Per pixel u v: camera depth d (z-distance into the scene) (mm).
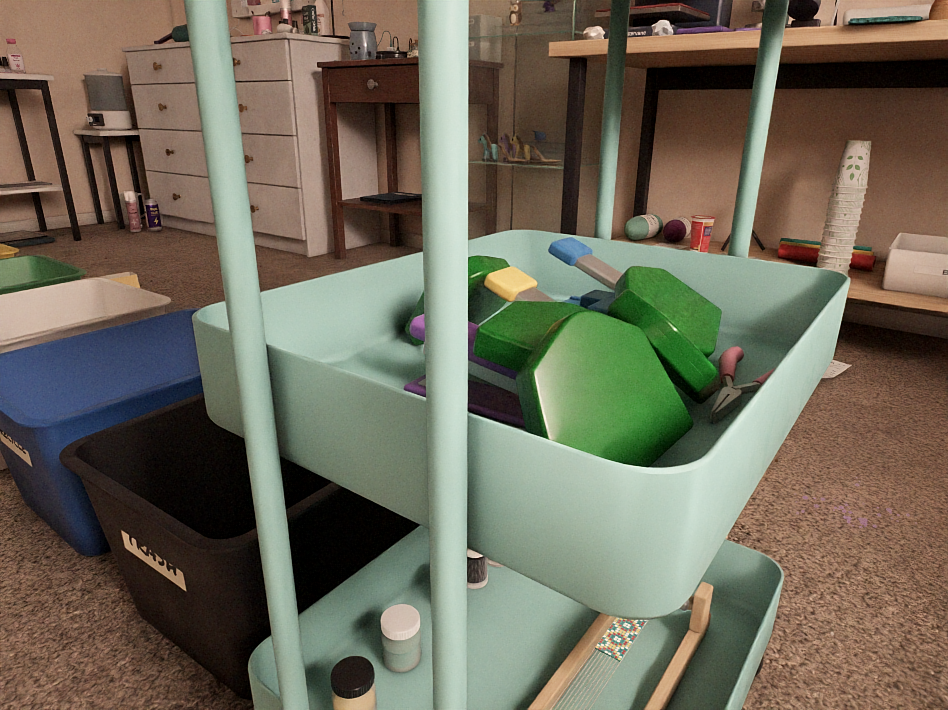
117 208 3258
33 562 894
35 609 811
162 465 820
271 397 362
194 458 856
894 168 1775
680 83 1985
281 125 2551
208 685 707
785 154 1926
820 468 1146
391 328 585
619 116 629
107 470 764
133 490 793
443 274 241
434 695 324
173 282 2312
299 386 353
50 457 817
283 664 420
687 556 259
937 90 1673
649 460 350
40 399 1040
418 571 709
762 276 578
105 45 3300
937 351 1711
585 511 257
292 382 356
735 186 2036
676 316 526
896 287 1522
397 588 684
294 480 1002
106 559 901
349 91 2379
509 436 270
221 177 309
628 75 2138
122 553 736
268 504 376
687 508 248
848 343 1764
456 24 212
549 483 264
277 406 372
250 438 361
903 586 863
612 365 355
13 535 949
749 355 552
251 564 600
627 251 649
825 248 1647
